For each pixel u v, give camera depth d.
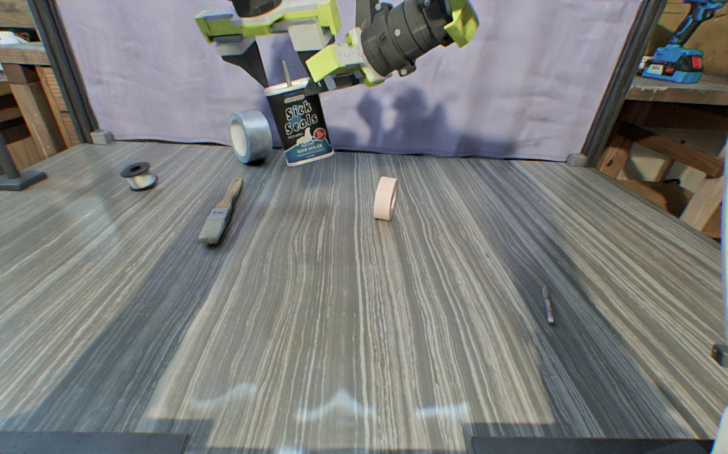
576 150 0.858
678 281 0.460
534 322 0.380
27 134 1.085
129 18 0.705
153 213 0.536
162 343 0.329
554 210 0.624
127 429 0.260
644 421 0.288
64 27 0.703
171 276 0.412
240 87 0.769
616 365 0.336
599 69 0.760
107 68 0.748
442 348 0.342
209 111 0.807
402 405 0.289
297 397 0.290
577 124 0.822
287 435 0.263
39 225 0.490
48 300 0.368
